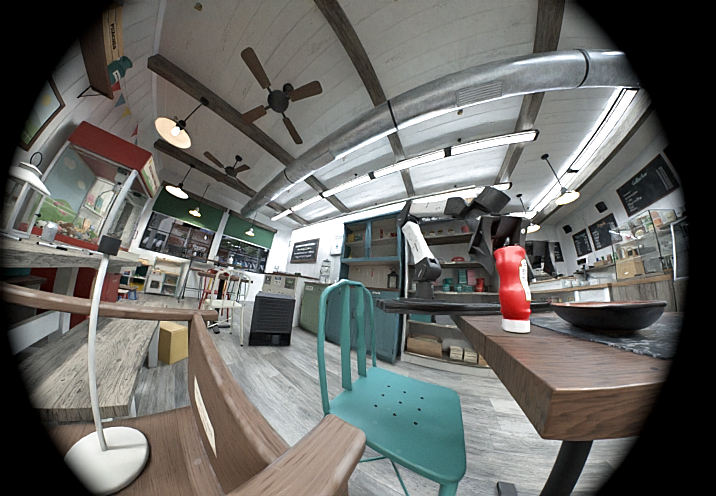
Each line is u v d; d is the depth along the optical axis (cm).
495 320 26.0
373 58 84.0
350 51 73.7
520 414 40.8
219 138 169.2
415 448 17.7
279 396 70.8
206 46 55.6
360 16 51.5
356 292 59.0
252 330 131.9
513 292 16.0
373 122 114.5
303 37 67.8
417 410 28.8
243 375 81.7
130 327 32.0
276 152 190.9
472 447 33.6
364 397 35.1
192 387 13.4
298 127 164.5
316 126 163.1
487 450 29.4
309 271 316.4
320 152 156.5
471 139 140.2
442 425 22.5
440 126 137.6
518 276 16.2
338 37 63.3
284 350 137.0
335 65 92.9
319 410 65.1
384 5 41.6
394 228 219.3
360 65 84.4
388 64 87.2
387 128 116.7
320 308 38.2
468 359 106.0
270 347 137.1
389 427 23.9
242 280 160.4
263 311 141.7
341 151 150.6
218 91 103.4
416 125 144.7
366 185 274.3
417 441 19.3
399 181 250.1
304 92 96.8
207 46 55.9
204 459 8.5
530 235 275.2
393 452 17.4
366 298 167.5
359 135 128.6
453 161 182.2
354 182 241.0
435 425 22.9
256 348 127.6
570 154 85.9
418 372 112.3
